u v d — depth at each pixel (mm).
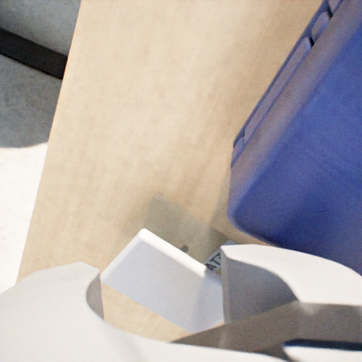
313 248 146
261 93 178
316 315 73
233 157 172
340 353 65
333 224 139
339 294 84
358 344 67
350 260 146
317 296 83
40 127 761
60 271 125
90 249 243
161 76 180
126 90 186
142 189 214
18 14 945
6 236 563
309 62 133
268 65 171
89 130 200
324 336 66
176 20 167
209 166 201
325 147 124
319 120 120
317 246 145
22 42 951
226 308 136
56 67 924
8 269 528
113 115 194
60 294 95
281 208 139
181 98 184
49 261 253
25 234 576
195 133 193
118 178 213
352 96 115
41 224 238
